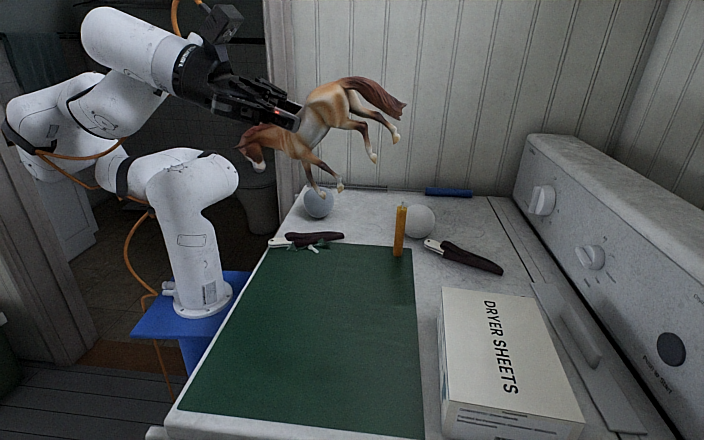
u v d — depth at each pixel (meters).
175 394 1.411
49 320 1.401
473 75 0.846
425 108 0.892
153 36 0.454
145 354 1.580
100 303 1.861
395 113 0.439
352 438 0.374
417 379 0.439
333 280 0.609
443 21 0.802
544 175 0.743
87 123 0.535
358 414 0.397
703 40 0.655
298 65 0.877
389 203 0.892
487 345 0.414
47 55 2.278
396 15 0.806
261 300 0.560
